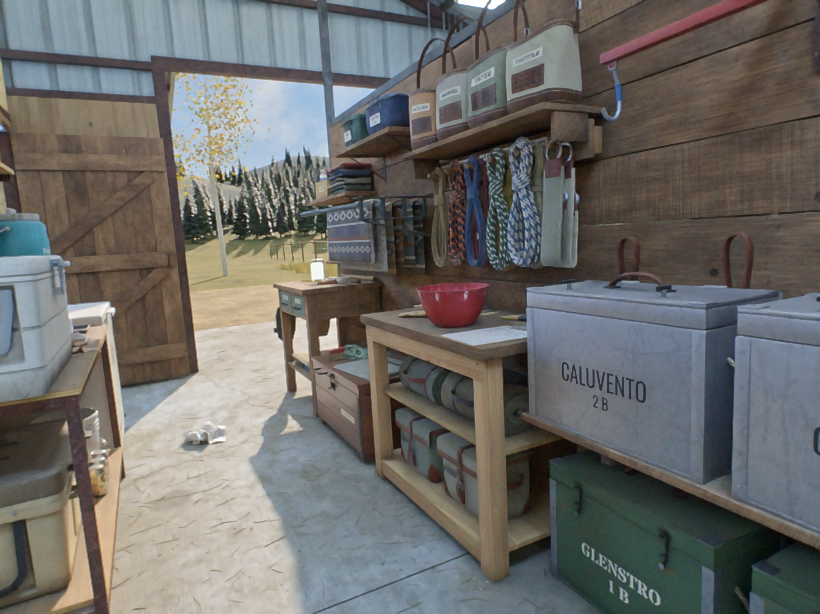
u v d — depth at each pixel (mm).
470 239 2287
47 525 1496
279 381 4417
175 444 3118
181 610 1677
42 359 1329
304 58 5203
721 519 1309
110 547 1757
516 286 2287
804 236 1278
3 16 4088
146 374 4577
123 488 2574
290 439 3091
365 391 2642
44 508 1477
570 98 1690
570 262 1785
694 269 1542
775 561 1138
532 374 1595
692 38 1470
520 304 2276
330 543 2002
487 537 1718
